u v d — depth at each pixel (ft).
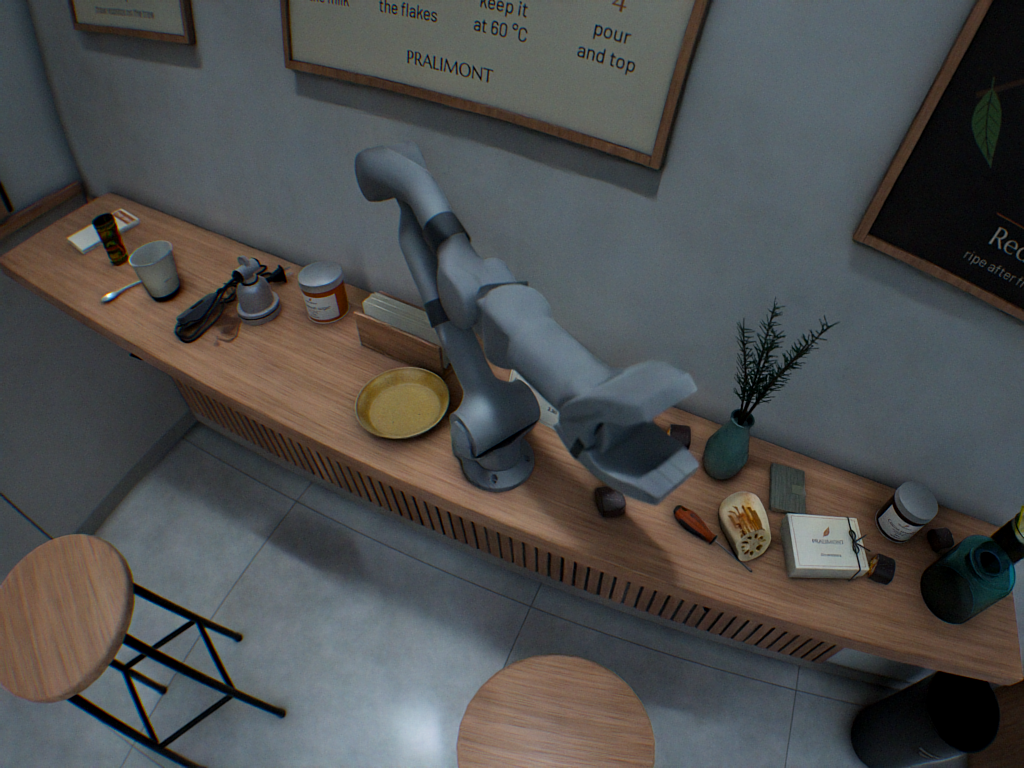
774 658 5.484
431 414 2.376
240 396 1.991
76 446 2.857
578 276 2.493
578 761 2.402
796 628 2.421
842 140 1.864
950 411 2.724
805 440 3.055
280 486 4.531
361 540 4.604
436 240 1.610
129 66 1.662
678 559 2.395
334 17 1.589
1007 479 3.014
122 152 2.091
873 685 5.635
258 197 2.323
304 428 2.054
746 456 2.685
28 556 1.540
